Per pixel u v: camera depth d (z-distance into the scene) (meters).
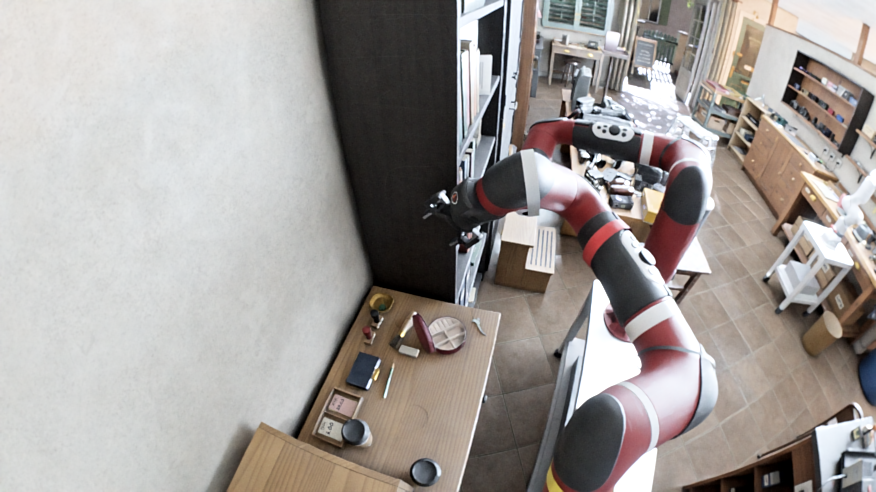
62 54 0.153
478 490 1.252
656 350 0.377
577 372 1.371
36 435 0.130
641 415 0.290
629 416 0.291
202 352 0.440
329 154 0.742
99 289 0.258
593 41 4.711
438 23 0.514
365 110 0.676
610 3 4.293
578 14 4.604
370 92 0.643
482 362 0.889
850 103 1.427
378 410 0.786
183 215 0.385
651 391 0.312
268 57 0.475
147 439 0.309
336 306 0.905
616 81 5.095
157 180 0.331
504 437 1.444
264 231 0.572
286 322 0.678
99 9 0.173
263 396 0.608
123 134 0.265
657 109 4.718
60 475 0.143
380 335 0.956
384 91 0.634
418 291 1.081
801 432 1.072
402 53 0.569
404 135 0.695
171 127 0.334
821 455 0.416
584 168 2.317
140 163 0.299
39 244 0.173
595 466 0.285
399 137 0.702
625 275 0.448
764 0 3.033
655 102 4.987
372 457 0.692
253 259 0.552
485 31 1.155
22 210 0.149
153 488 0.295
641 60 6.196
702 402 0.300
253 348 0.573
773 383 1.390
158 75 0.290
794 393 1.286
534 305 2.032
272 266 0.610
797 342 1.556
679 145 0.654
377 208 0.870
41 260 0.177
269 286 0.608
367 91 0.643
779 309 1.741
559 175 0.534
